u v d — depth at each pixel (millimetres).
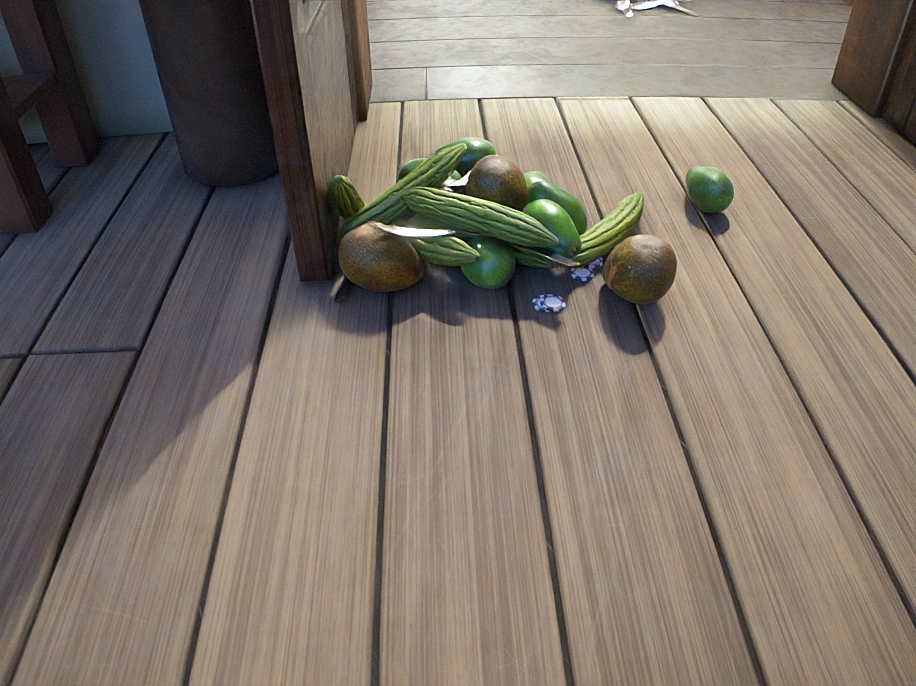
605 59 1367
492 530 555
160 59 869
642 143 1073
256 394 674
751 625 486
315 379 689
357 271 746
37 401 668
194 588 516
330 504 577
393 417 649
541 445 622
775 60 1383
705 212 916
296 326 751
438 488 587
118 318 766
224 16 828
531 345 722
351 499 580
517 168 810
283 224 908
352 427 641
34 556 533
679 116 1154
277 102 651
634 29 1523
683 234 875
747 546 536
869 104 1168
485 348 719
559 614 505
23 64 946
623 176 991
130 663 469
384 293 792
